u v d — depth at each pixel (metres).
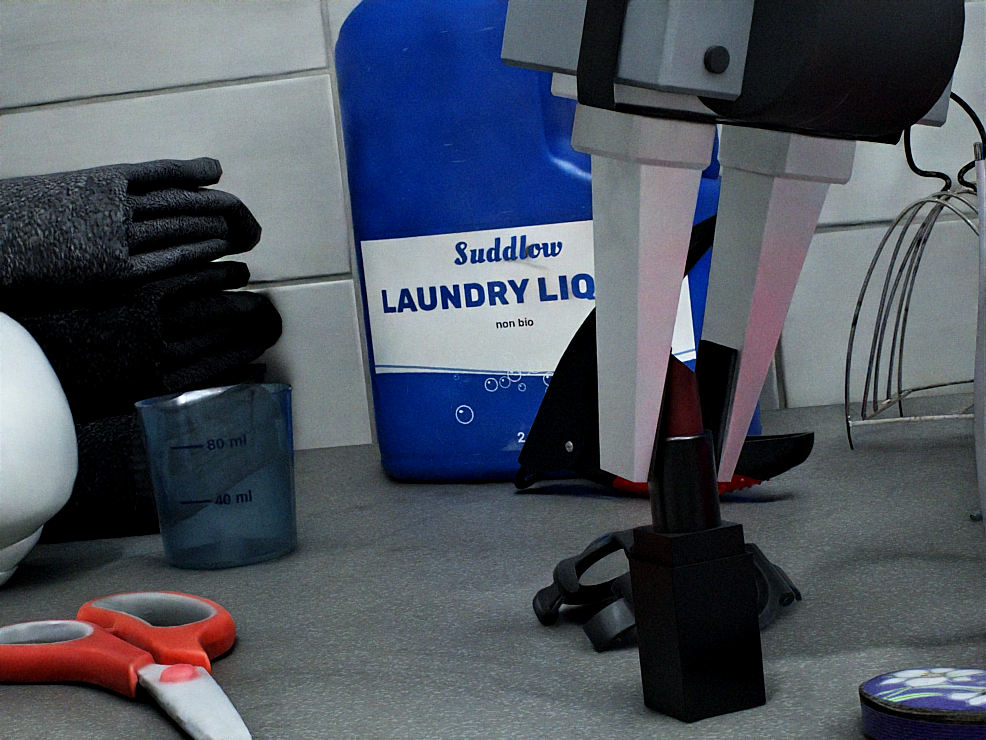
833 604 0.622
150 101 1.111
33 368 0.786
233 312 1.010
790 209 0.517
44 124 1.123
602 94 0.478
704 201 0.893
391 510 0.881
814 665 0.555
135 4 1.107
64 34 1.115
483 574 0.726
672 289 0.504
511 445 0.915
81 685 0.623
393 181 0.923
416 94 0.912
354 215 0.947
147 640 0.626
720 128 1.061
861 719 0.500
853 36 0.459
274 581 0.753
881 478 0.827
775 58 0.464
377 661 0.615
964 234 1.046
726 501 0.815
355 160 0.938
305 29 1.092
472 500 0.884
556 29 0.492
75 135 1.120
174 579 0.778
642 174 0.491
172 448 0.781
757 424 0.931
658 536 0.516
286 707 0.572
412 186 0.919
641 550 0.525
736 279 0.522
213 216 1.018
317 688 0.590
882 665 0.547
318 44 1.092
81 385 0.883
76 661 0.618
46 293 0.922
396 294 0.931
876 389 0.938
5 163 1.129
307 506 0.915
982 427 0.645
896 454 0.881
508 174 0.900
